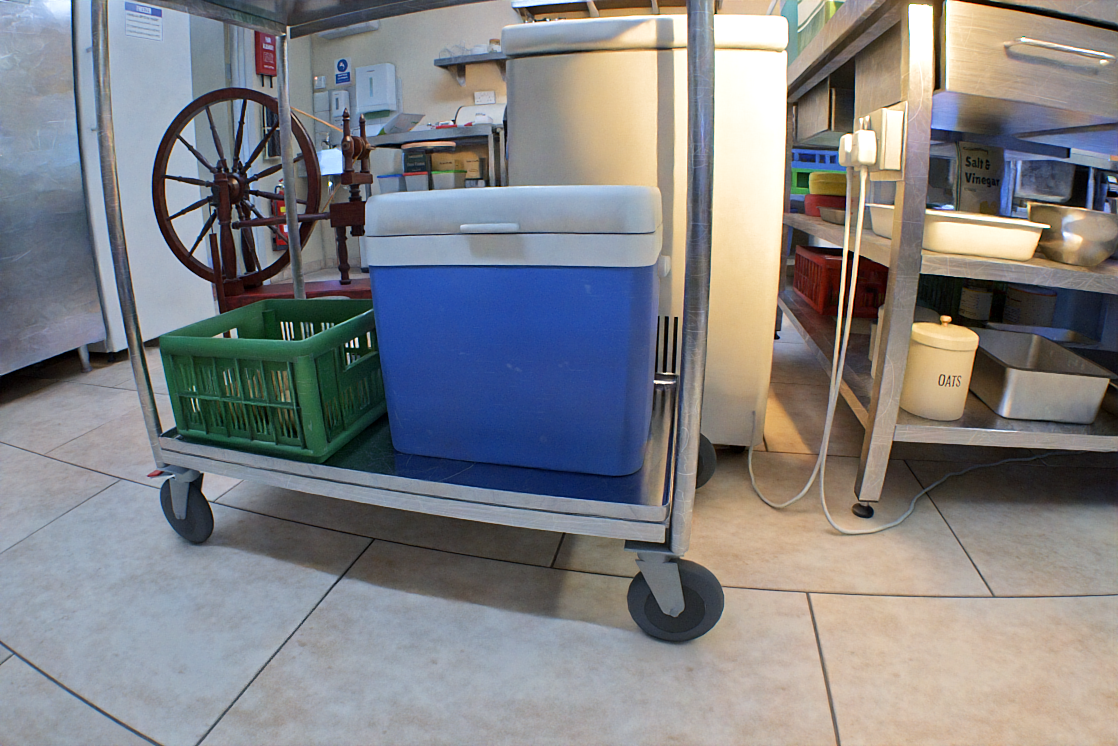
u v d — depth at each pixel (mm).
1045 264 750
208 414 763
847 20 856
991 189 1261
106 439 1274
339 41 3720
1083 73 593
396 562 855
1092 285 697
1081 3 547
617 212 594
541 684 627
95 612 683
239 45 3110
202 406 758
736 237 993
